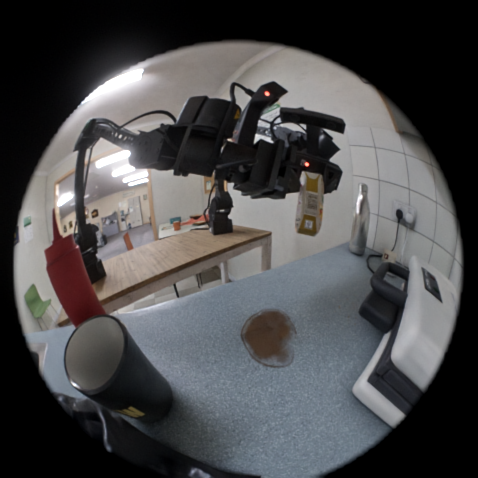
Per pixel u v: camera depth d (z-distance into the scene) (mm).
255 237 663
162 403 80
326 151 209
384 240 388
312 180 188
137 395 57
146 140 123
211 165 136
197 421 83
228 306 248
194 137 123
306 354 153
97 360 77
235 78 581
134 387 57
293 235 900
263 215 1111
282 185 161
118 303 322
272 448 51
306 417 78
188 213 2324
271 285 296
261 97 94
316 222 191
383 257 357
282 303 246
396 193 265
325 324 191
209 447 54
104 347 91
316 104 340
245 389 121
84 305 85
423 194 133
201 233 772
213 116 105
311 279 305
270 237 747
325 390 101
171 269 427
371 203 397
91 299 98
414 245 248
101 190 4263
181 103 1004
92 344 78
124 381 51
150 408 64
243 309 240
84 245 287
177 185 2043
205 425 80
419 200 166
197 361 155
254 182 149
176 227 1498
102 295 295
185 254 520
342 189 510
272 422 81
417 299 55
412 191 185
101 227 6657
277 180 148
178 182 2029
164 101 823
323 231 692
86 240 292
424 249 199
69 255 69
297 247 896
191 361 154
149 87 400
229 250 581
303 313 219
